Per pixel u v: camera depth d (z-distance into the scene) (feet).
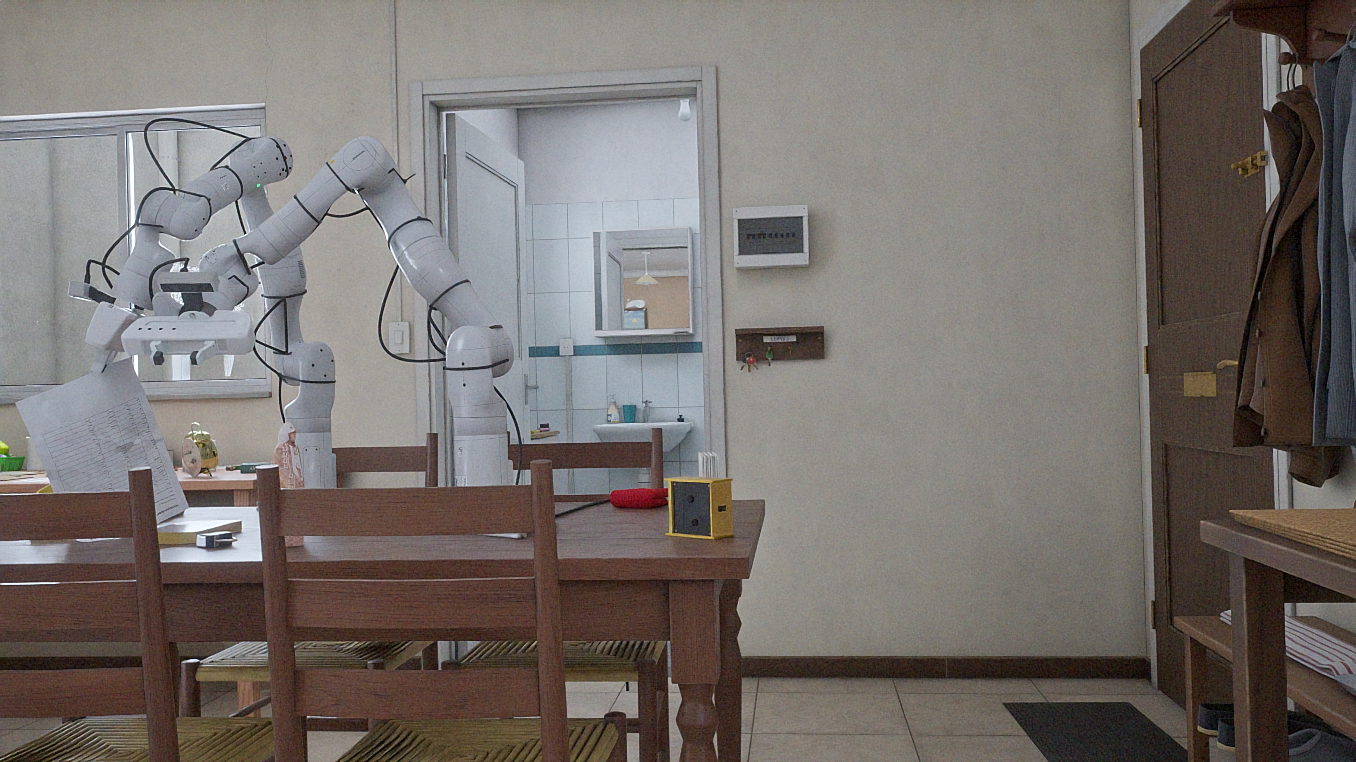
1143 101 12.013
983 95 12.768
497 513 4.780
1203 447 10.532
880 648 12.854
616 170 21.187
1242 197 9.546
